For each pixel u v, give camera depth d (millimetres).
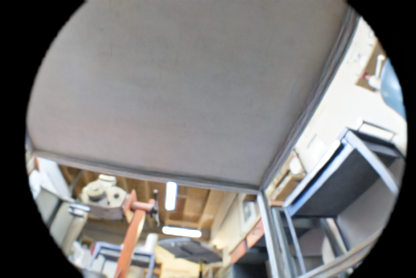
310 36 475
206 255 1663
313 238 1473
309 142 1832
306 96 599
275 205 1359
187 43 497
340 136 847
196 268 5571
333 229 1276
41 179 2538
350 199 1063
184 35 483
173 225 6667
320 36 472
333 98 1560
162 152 775
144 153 780
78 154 793
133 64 533
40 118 656
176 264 5539
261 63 532
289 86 577
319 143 1666
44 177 2627
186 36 485
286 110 636
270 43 494
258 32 475
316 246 1408
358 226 1053
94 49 497
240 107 630
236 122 671
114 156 795
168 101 617
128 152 778
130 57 519
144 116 657
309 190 1023
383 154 784
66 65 522
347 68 1407
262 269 2136
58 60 507
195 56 521
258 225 1513
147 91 593
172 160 807
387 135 969
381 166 595
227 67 542
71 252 2503
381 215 890
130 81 569
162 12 442
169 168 842
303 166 1798
